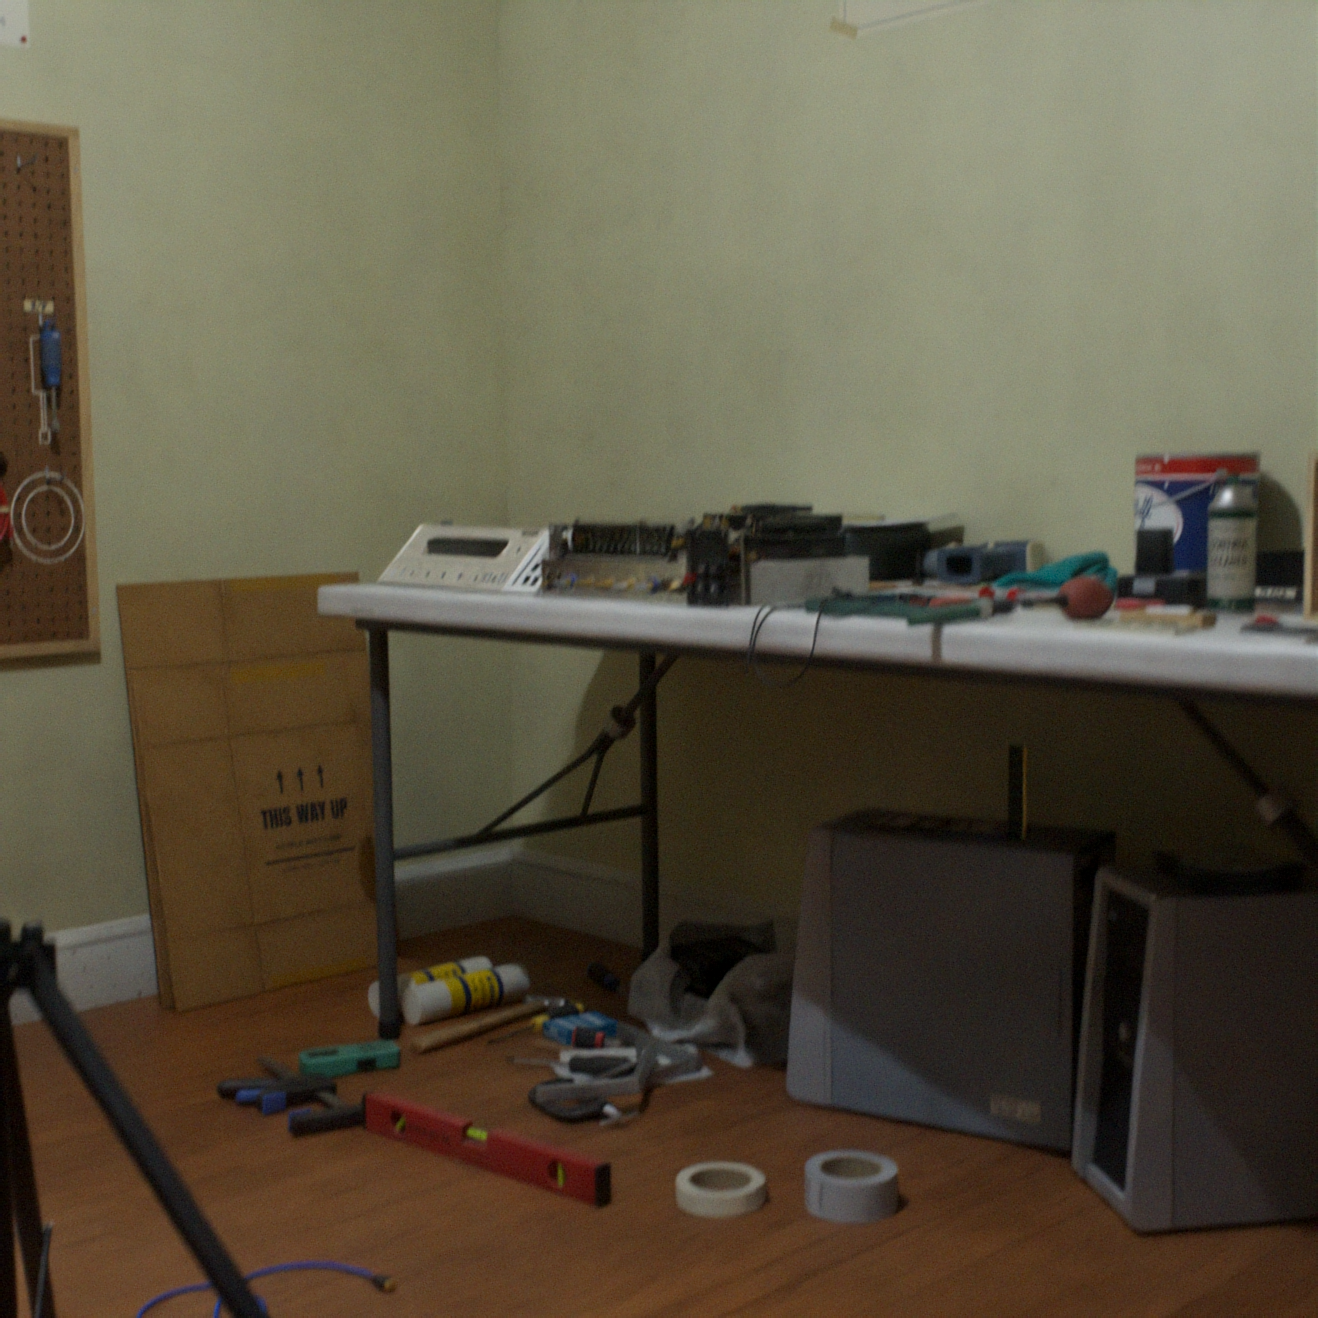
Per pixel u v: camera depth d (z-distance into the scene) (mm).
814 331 3148
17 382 3028
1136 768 2756
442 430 3658
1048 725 2864
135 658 3198
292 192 3388
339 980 3353
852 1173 2328
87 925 3196
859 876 2575
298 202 3398
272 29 3338
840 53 3061
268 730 3350
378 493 3561
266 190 3350
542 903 3773
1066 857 2412
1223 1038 2176
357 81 3470
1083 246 2753
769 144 3189
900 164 2988
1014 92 2820
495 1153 2406
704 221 3316
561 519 3663
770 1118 2605
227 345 3314
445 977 3179
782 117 3163
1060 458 2811
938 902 2515
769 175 3195
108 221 3142
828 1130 2555
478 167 3679
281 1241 2203
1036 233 2811
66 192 3066
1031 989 2454
